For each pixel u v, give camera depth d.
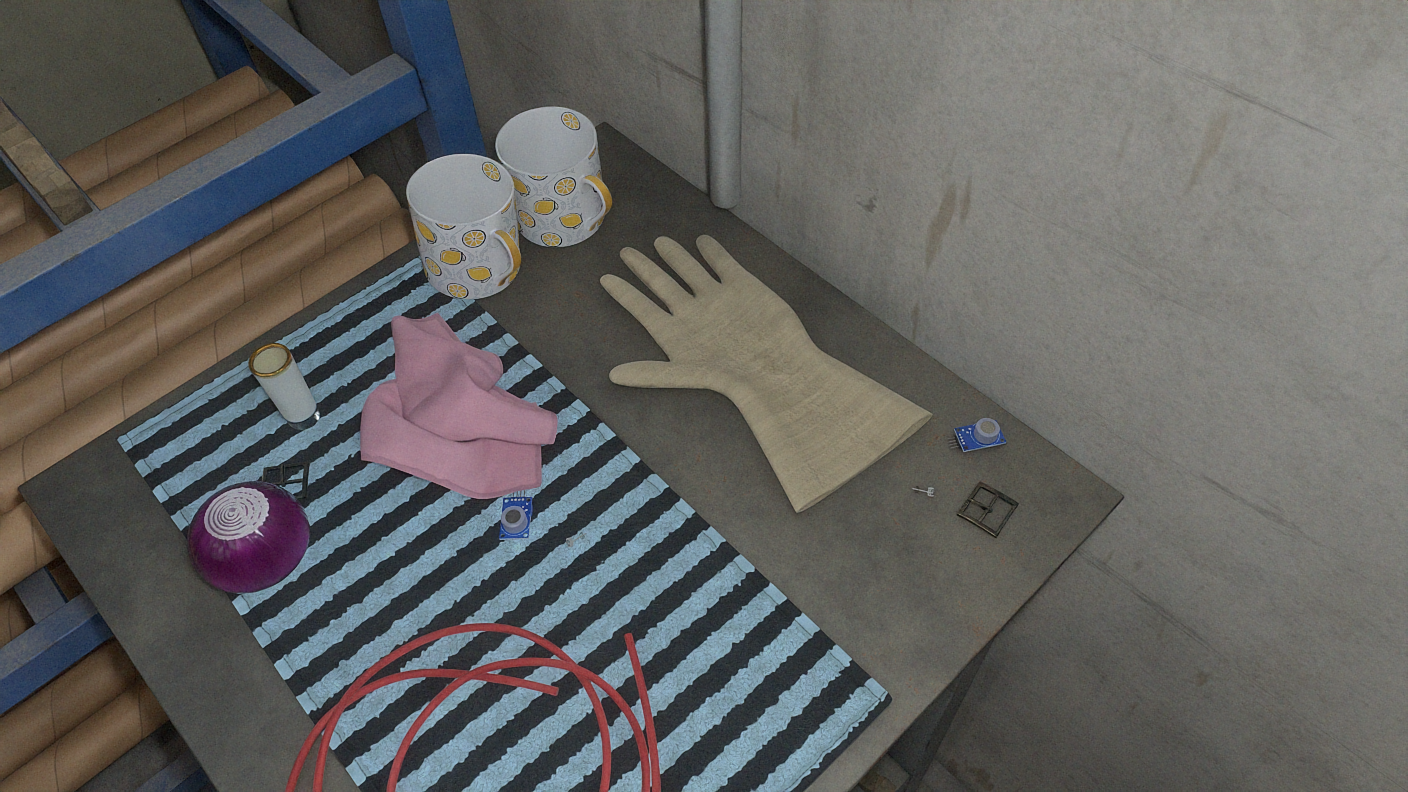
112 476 0.763
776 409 0.770
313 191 1.174
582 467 0.753
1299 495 0.658
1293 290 0.574
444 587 0.701
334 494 0.745
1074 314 0.712
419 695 0.659
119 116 1.466
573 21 0.975
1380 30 0.464
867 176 0.789
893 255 0.823
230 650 0.684
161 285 1.104
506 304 0.848
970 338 0.813
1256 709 0.821
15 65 1.334
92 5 1.356
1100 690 0.982
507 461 0.756
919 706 0.651
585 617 0.686
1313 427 0.619
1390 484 0.602
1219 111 0.544
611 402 0.790
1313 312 0.573
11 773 1.178
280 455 0.765
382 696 0.659
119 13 1.385
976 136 0.682
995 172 0.688
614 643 0.676
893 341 0.816
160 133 1.232
